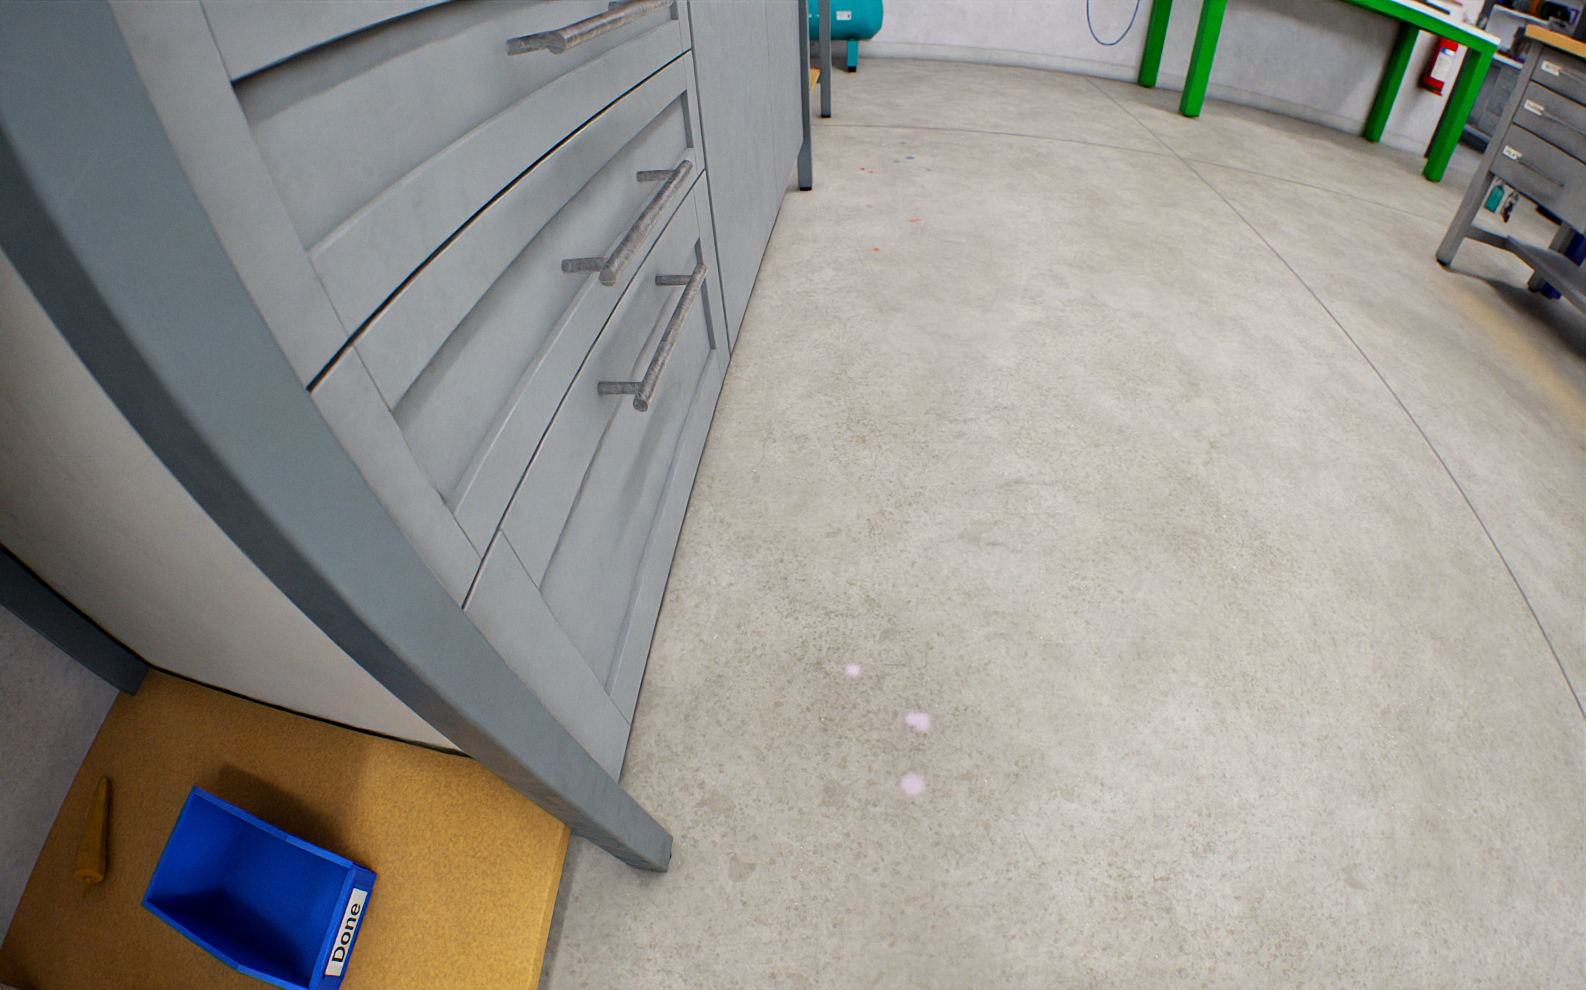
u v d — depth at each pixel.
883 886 0.572
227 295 0.127
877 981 0.509
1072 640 0.752
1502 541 0.819
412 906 0.378
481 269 0.284
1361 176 2.269
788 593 0.809
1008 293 1.292
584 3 0.348
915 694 0.714
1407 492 0.903
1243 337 1.210
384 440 0.226
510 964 0.359
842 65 2.984
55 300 0.090
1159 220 1.611
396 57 0.199
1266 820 0.580
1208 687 0.697
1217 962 0.488
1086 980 0.495
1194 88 2.449
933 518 0.886
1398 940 0.461
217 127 0.123
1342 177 2.198
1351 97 2.797
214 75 0.116
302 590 0.184
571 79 0.341
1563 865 0.458
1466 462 0.956
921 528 0.875
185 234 0.109
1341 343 1.220
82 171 0.077
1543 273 1.344
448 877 0.397
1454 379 1.152
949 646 0.754
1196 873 0.553
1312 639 0.728
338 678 0.384
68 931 0.295
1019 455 0.966
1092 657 0.735
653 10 0.353
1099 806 0.614
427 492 0.258
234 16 0.116
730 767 0.659
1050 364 1.123
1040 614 0.779
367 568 0.196
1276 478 0.929
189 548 0.266
